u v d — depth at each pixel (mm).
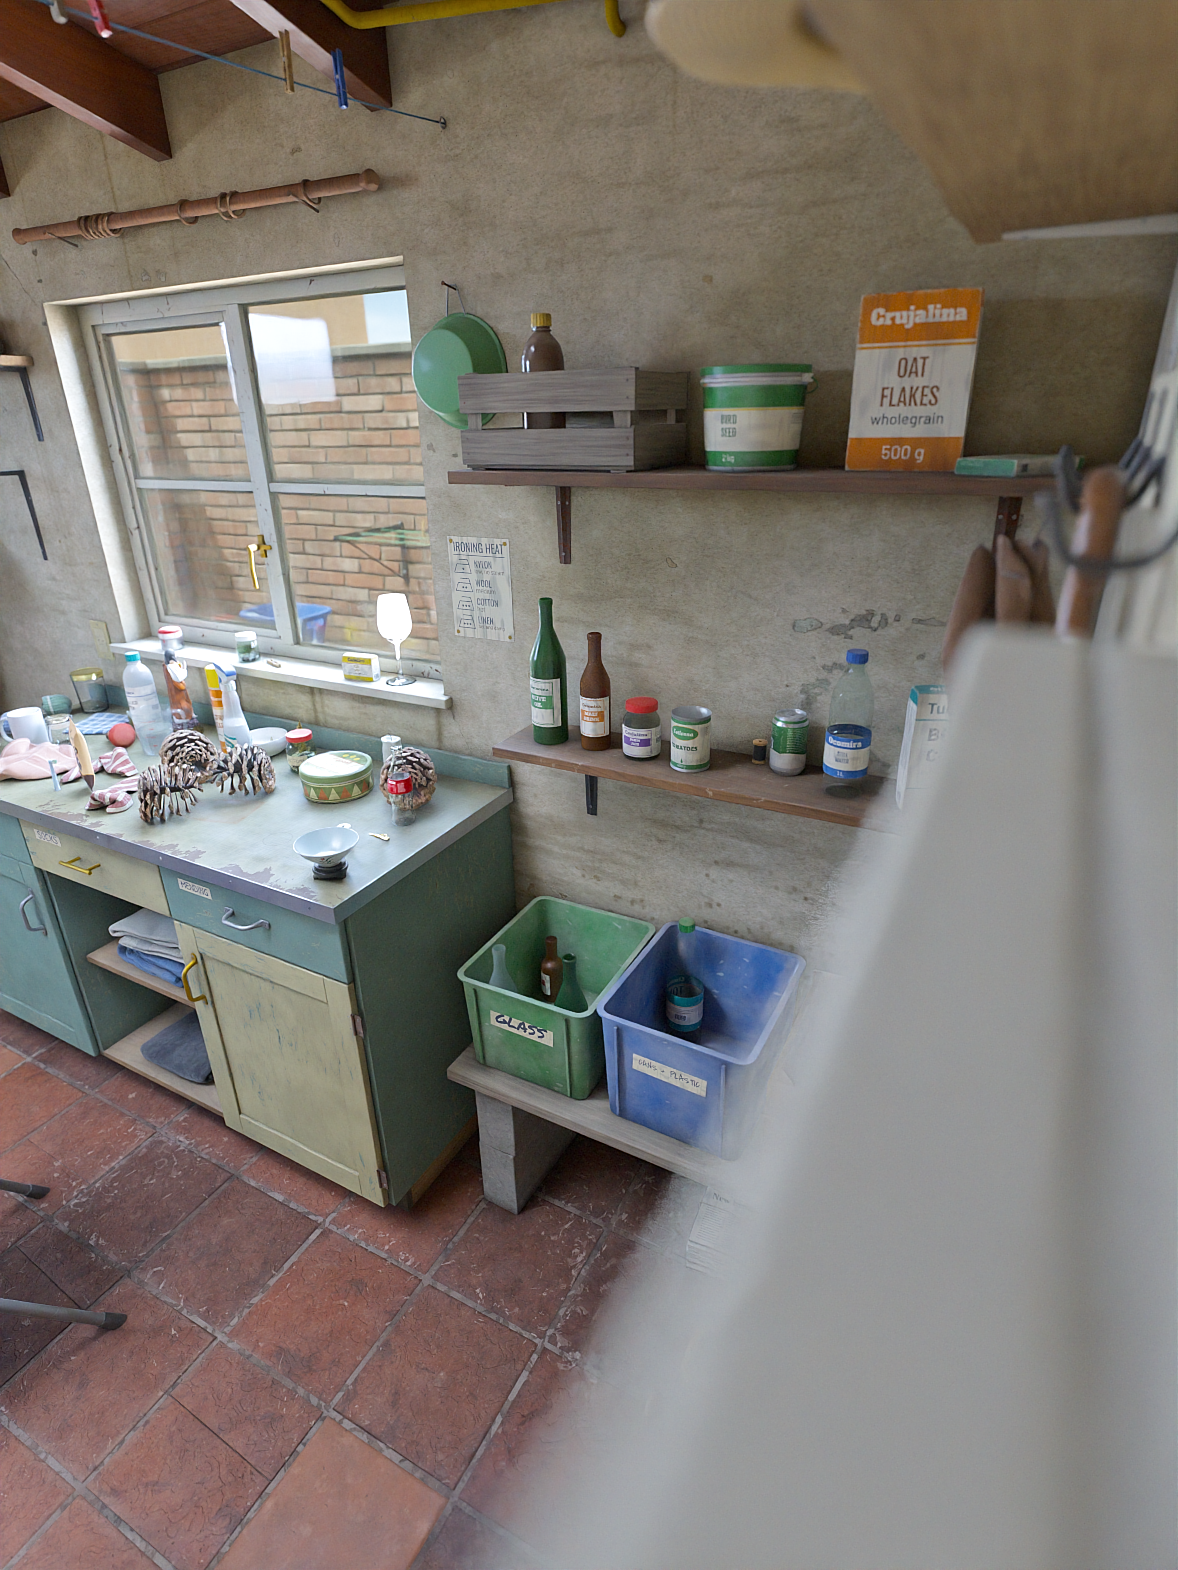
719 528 1528
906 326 1167
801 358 1362
